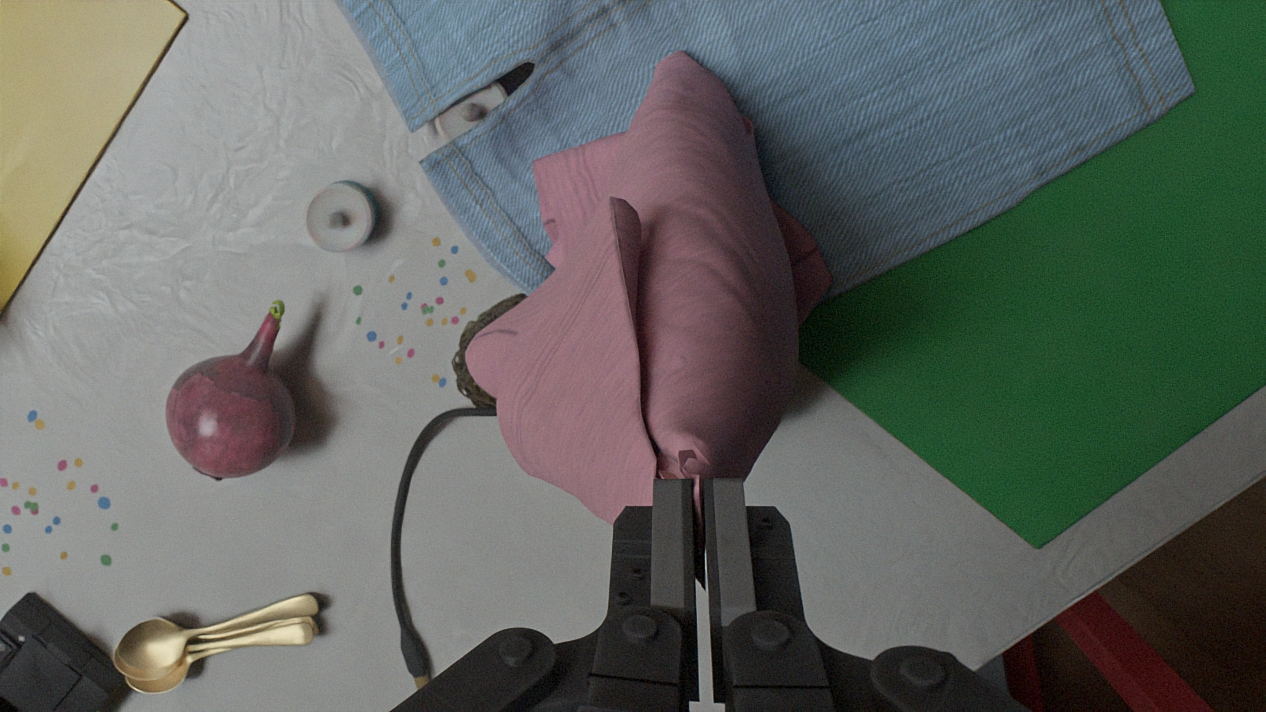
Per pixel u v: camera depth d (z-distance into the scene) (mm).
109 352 604
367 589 607
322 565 611
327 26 508
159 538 638
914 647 137
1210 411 451
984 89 434
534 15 451
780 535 169
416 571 594
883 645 530
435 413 559
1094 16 415
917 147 447
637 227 273
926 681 130
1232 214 425
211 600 642
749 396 225
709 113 373
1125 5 411
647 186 317
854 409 497
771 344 255
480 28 463
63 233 588
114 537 647
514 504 563
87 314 600
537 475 347
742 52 459
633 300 248
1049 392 466
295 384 577
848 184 460
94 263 588
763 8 451
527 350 309
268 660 644
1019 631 508
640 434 211
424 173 491
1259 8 402
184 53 533
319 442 584
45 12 543
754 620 148
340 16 505
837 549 521
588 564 562
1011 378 469
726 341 232
